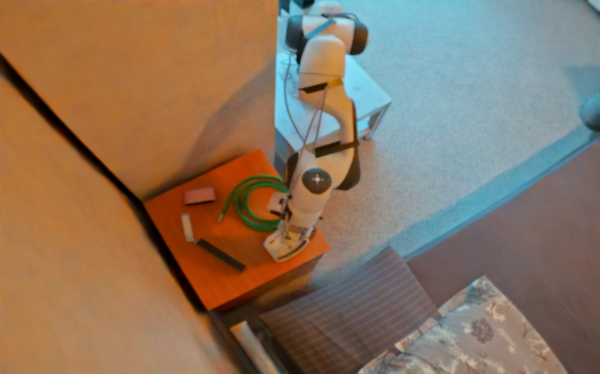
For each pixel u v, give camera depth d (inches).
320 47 41.90
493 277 55.36
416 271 55.61
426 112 87.52
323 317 49.84
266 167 59.69
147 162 51.53
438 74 90.99
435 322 50.69
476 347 46.10
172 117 45.33
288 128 68.36
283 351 51.78
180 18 32.55
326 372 47.49
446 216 79.70
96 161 51.64
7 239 16.31
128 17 29.69
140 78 36.83
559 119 87.86
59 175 30.70
